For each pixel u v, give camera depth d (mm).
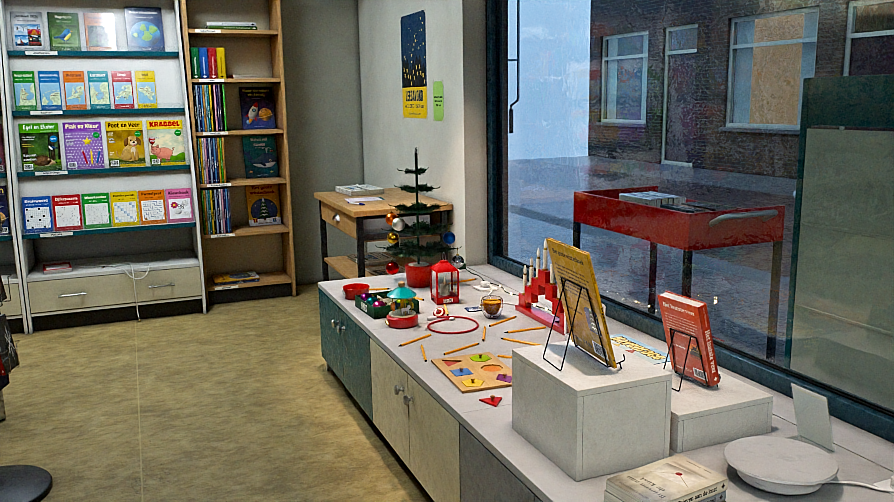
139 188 4720
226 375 3751
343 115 5487
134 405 3397
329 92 5422
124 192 4680
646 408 1791
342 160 5539
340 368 3429
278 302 5094
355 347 3147
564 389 1760
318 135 5443
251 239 5371
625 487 1565
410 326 2942
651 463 1665
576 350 1977
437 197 4293
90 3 4752
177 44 4939
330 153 5497
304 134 5404
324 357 3723
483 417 2109
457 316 3065
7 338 2554
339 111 5472
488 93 3872
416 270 3538
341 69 5427
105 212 4636
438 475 2341
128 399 3467
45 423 3221
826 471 1666
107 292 4613
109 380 3710
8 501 2532
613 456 1777
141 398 3477
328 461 2840
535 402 1899
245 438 3046
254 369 3828
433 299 3308
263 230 5104
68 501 2585
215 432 3106
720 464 1819
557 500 1669
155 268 4694
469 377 2388
